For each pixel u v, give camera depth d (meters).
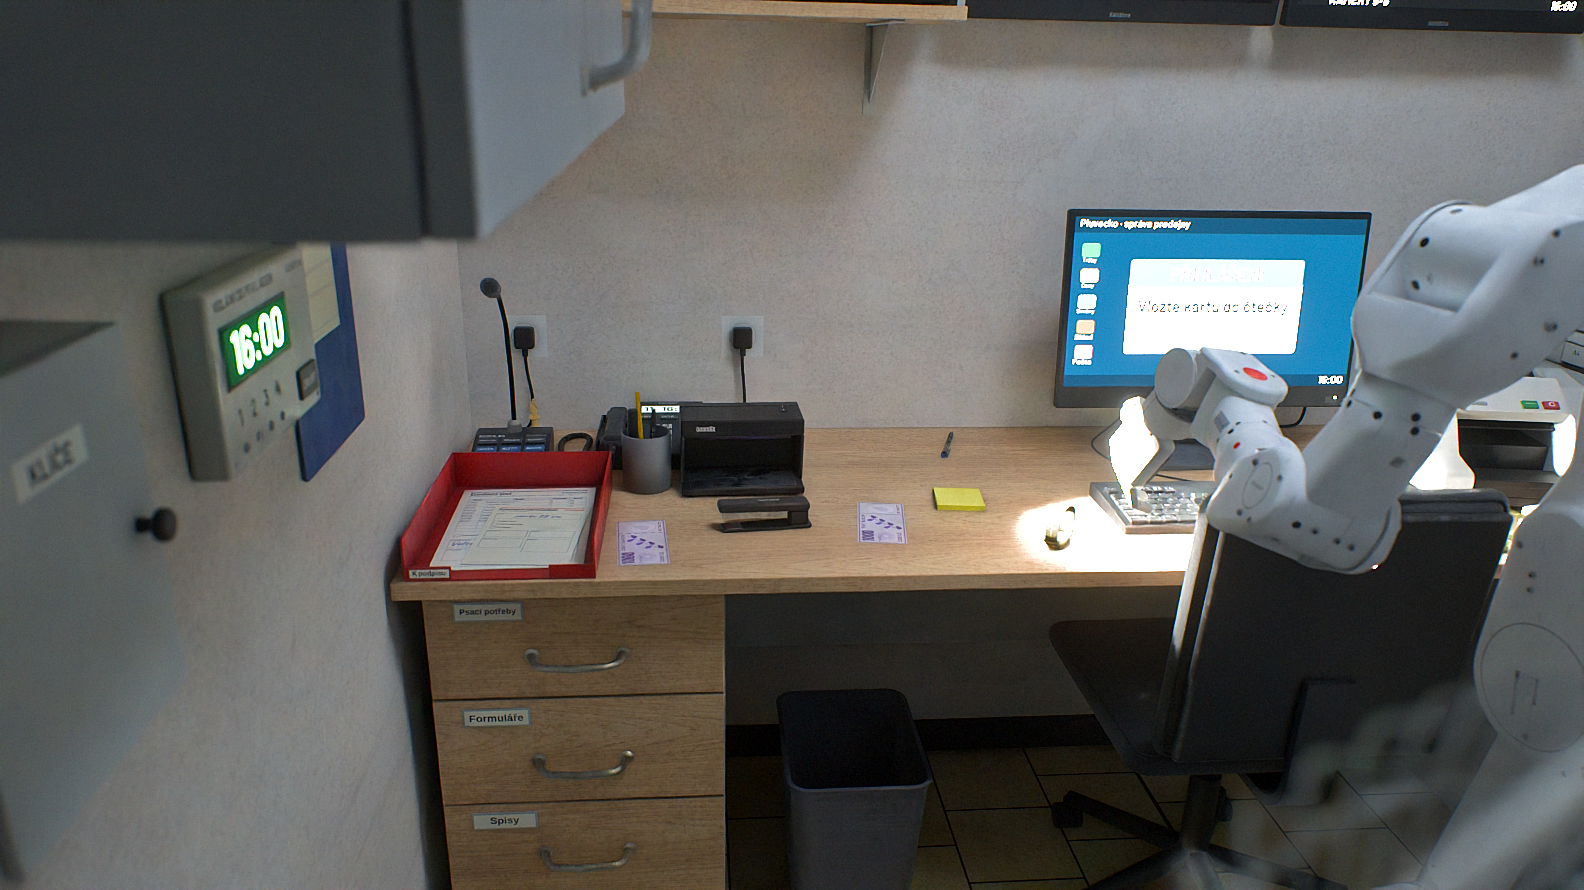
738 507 1.647
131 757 0.817
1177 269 1.908
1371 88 2.011
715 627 1.574
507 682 1.576
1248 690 1.544
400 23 0.357
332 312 1.263
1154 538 1.675
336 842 1.280
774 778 2.319
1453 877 0.118
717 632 1.577
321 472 1.241
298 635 1.164
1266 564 1.456
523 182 0.480
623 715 1.611
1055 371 2.147
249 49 0.355
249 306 0.956
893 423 2.155
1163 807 2.257
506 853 1.676
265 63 0.357
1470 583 1.497
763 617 2.217
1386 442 0.976
